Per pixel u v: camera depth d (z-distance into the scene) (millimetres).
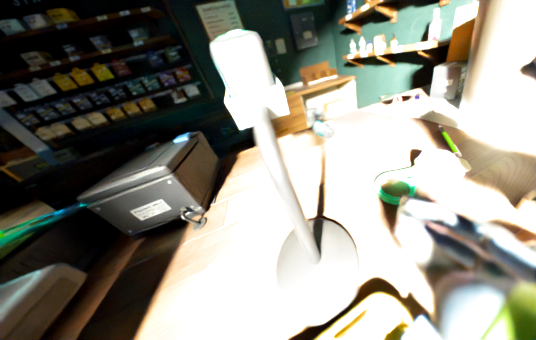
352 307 143
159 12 1125
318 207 254
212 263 210
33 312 114
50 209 2345
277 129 1571
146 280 207
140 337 154
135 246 262
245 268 196
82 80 1105
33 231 218
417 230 112
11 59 1007
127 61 1234
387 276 158
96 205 222
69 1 1002
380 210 224
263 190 321
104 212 230
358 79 1599
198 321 158
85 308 189
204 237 250
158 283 200
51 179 1085
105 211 230
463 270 146
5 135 3653
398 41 1027
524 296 56
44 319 118
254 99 201
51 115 1132
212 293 178
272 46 1575
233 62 176
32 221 271
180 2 1221
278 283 167
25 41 953
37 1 952
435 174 221
